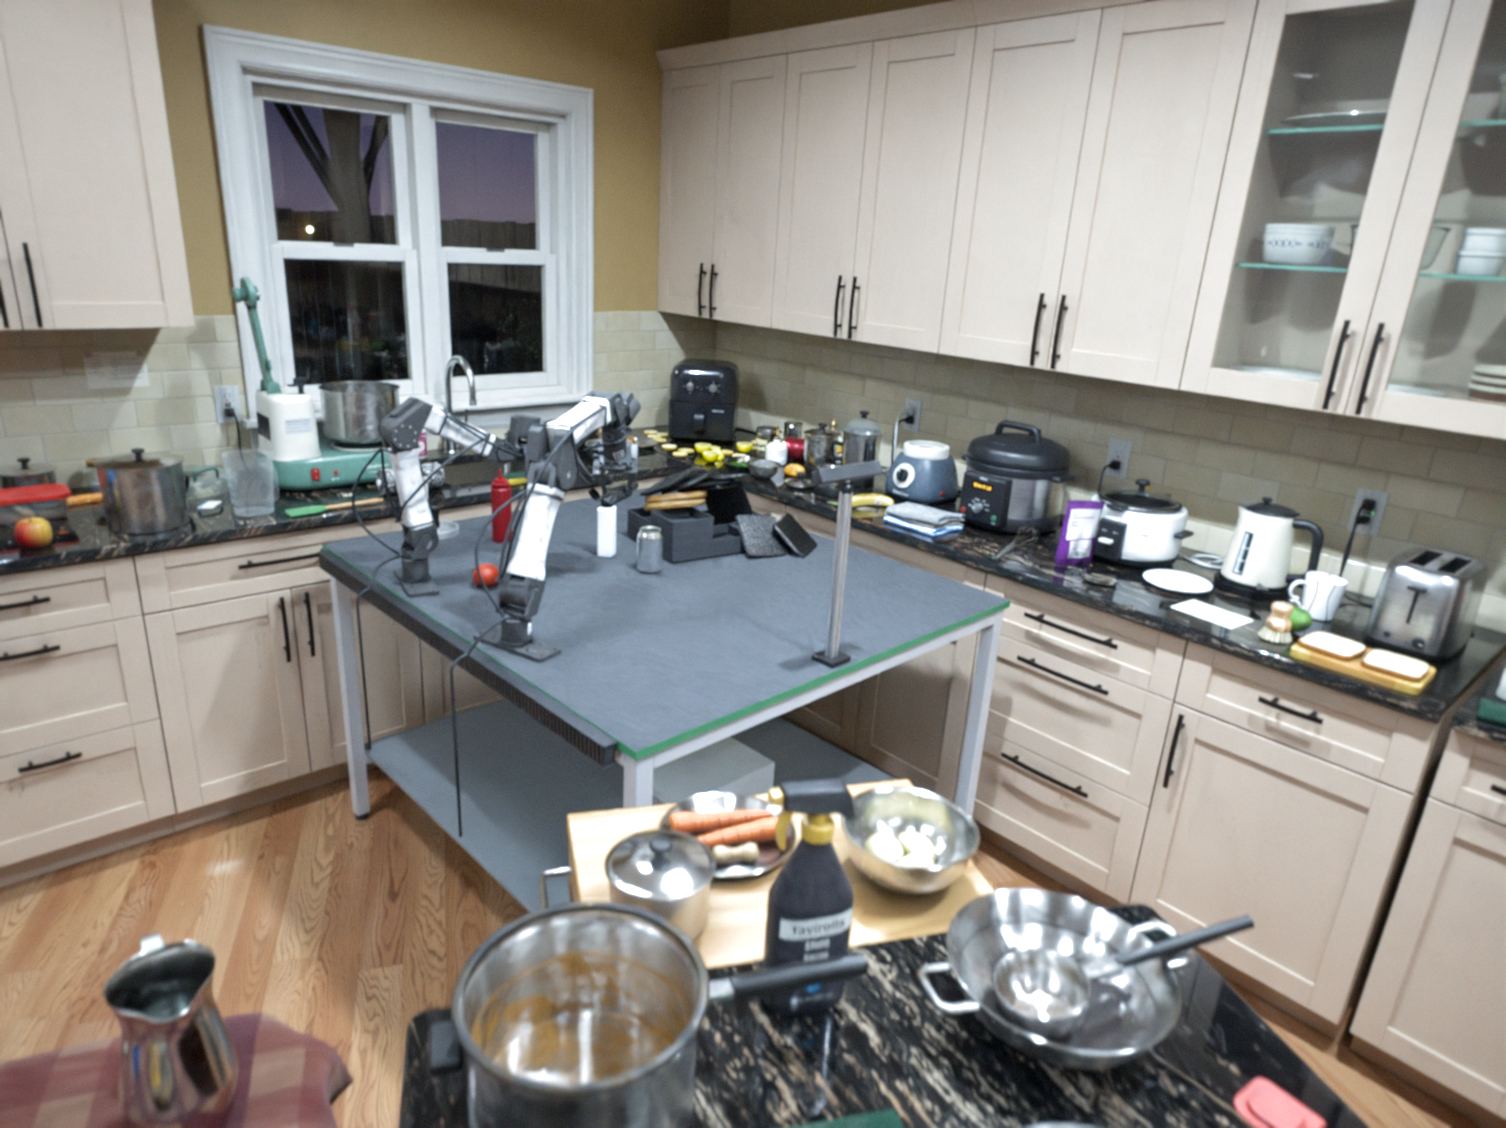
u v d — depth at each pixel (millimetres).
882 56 2879
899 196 2934
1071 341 2586
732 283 3576
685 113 3601
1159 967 1022
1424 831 1910
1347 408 2121
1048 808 2594
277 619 2652
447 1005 2175
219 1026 1017
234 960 2271
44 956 2251
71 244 2343
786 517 2733
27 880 2499
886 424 3544
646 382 4002
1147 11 2286
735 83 3375
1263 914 2197
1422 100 1922
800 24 3513
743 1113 905
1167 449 2767
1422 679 1916
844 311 3175
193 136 2713
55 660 2328
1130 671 2329
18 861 2392
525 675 1873
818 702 3222
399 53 3012
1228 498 2662
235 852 2653
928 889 1234
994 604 2387
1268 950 2204
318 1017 2123
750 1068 954
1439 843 1894
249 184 2826
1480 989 1894
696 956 901
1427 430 2285
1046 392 3025
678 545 2537
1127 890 2446
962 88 2696
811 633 2149
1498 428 1926
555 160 3507
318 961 2282
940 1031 1012
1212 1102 945
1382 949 2010
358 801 2796
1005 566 2522
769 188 3332
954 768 2810
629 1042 970
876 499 3019
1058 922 1111
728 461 3503
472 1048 787
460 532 2714
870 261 3063
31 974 2197
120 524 2387
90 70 2275
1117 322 2488
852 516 2907
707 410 3728
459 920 2441
